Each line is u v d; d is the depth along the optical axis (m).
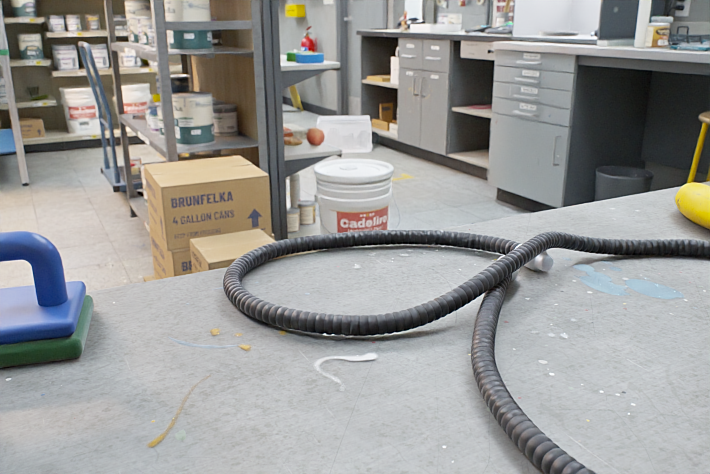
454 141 4.602
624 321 0.387
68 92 5.356
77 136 5.411
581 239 0.476
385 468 0.264
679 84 3.242
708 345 0.359
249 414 0.300
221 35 2.752
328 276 0.457
